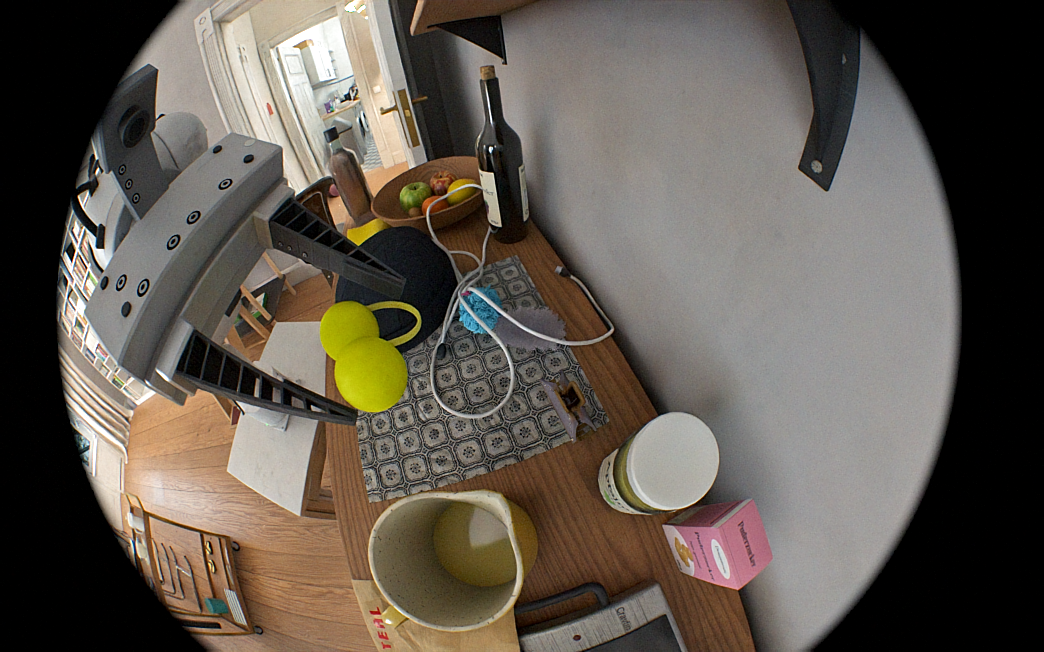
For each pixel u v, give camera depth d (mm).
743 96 101
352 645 471
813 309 109
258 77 1402
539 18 246
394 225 538
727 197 158
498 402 353
